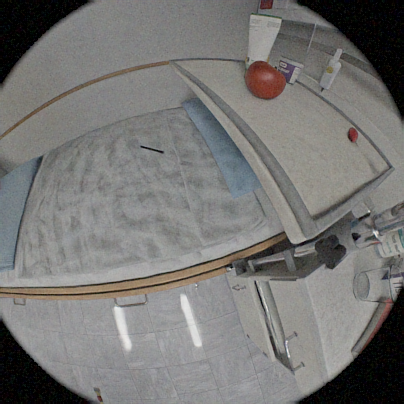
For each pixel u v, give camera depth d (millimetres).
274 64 435
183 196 456
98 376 472
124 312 774
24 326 520
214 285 889
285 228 94
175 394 465
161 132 616
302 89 249
